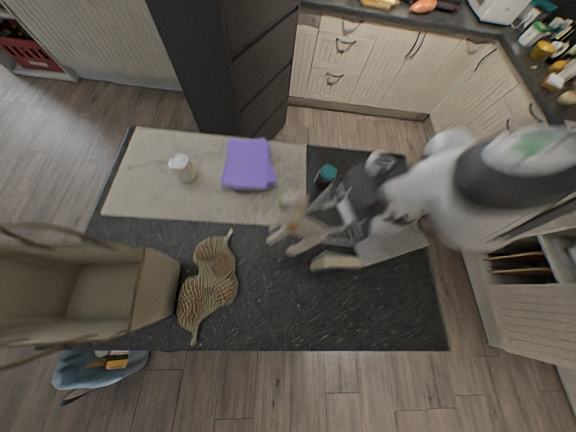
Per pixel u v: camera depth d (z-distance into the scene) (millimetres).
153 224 689
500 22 1531
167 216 702
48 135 1760
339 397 1307
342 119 2257
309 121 2186
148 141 806
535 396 1444
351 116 2291
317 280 684
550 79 1262
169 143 814
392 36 1563
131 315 384
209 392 1240
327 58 1726
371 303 676
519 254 1380
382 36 1565
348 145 2123
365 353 1419
